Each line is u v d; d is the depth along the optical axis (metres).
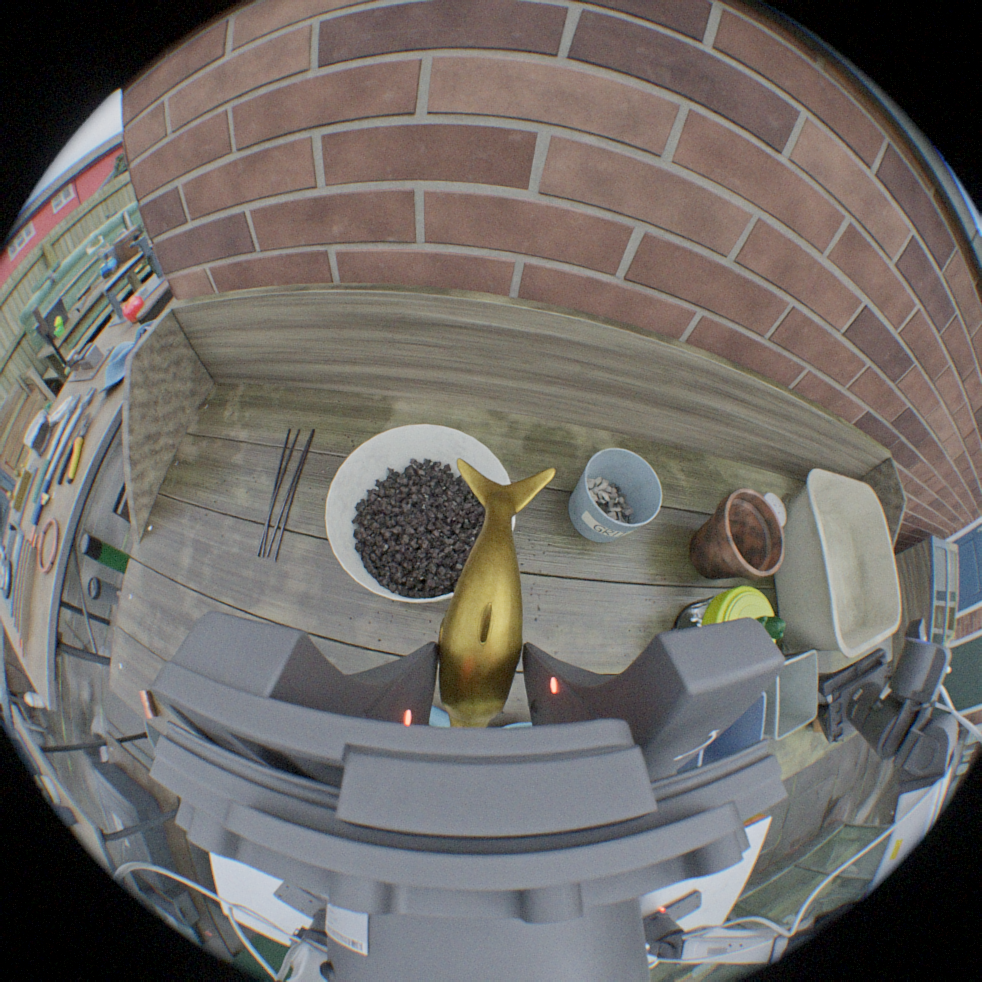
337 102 0.140
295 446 0.394
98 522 0.950
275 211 0.242
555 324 0.320
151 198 0.152
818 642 0.276
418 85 0.139
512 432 0.443
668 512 0.419
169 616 0.265
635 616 0.352
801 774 0.814
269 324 0.330
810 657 0.262
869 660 0.191
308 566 0.331
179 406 0.352
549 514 0.397
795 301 0.266
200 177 0.164
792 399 0.333
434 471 0.364
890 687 0.122
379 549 0.324
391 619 0.321
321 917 0.124
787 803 0.734
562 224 0.270
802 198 0.153
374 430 0.419
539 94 0.147
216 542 0.321
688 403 0.388
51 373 1.029
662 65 0.091
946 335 0.137
